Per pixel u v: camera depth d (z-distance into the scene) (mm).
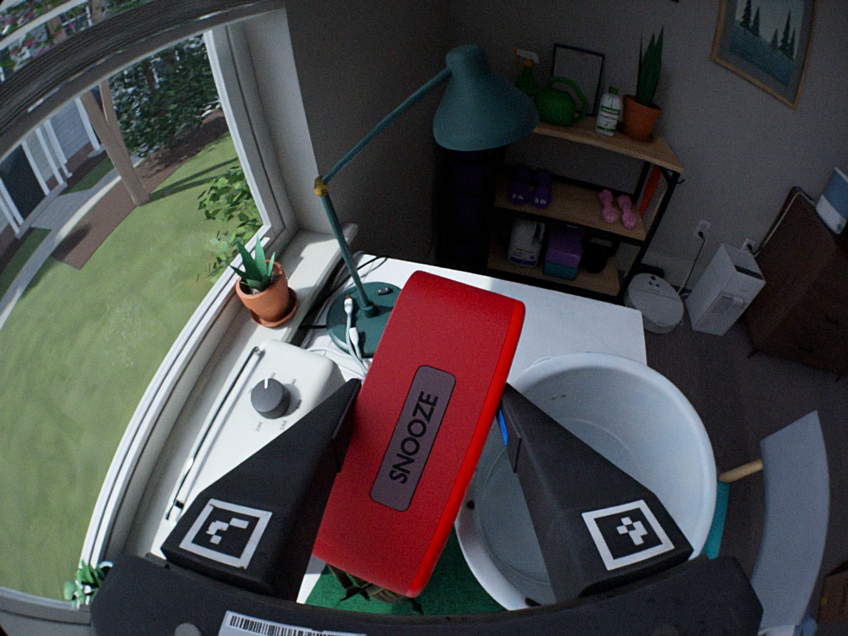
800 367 1164
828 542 471
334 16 406
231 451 291
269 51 363
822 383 1060
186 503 251
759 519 759
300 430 104
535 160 1367
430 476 122
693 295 1414
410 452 125
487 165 1463
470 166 1169
